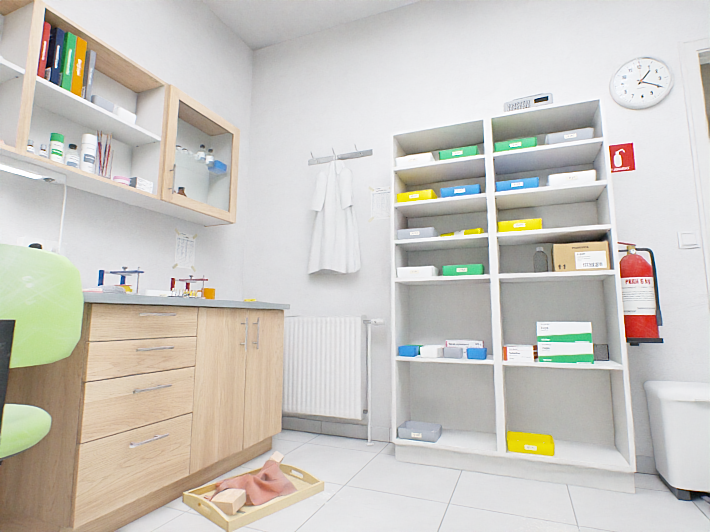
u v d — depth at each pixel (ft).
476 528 4.484
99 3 6.375
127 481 4.342
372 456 6.827
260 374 6.646
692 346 6.036
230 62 9.351
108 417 4.178
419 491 5.449
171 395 4.944
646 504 5.041
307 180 9.071
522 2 7.701
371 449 7.191
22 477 4.165
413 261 7.782
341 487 5.577
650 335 5.794
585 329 5.725
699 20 6.531
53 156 5.013
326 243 8.283
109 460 4.167
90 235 6.077
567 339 5.798
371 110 8.669
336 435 8.007
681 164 6.383
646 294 5.873
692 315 6.084
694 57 6.466
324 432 8.109
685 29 6.593
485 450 5.995
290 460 6.623
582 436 6.351
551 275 5.953
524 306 6.921
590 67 7.086
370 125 8.632
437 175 7.401
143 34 7.133
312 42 9.513
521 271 7.011
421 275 6.762
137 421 4.490
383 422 7.706
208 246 8.403
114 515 4.384
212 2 8.606
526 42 7.576
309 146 9.167
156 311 4.805
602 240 6.372
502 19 7.811
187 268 7.836
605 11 7.106
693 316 6.078
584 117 6.561
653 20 6.793
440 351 6.819
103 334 4.178
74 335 2.671
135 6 7.002
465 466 6.194
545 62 7.395
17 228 5.179
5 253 2.279
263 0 8.555
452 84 8.037
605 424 6.254
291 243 9.021
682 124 6.445
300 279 8.814
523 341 6.857
